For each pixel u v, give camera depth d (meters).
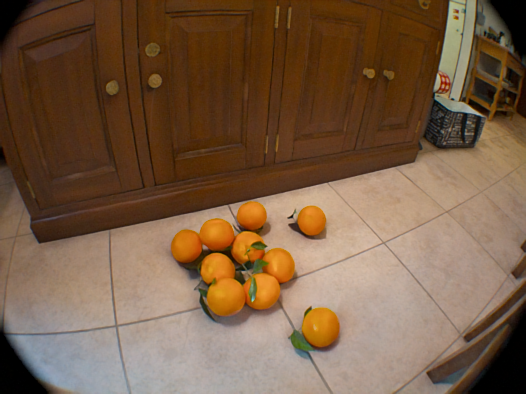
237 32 0.568
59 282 0.540
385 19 0.670
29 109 0.451
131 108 0.566
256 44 0.595
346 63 0.720
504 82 1.913
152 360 0.439
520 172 1.203
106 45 0.463
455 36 2.465
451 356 0.370
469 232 0.769
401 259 0.682
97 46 0.455
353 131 0.880
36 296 0.488
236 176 0.794
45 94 0.454
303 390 0.414
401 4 0.651
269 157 0.805
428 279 0.623
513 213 0.862
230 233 0.616
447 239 0.744
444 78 1.053
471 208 0.878
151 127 0.613
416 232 0.769
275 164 0.829
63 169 0.572
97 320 0.486
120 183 0.660
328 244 0.723
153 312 0.528
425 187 0.971
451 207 0.878
